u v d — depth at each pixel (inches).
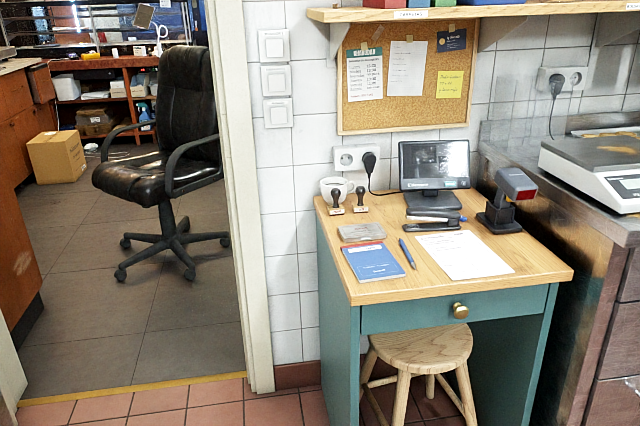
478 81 55.22
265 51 49.90
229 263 102.01
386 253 43.99
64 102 174.00
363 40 50.75
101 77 172.51
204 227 118.05
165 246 103.16
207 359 75.44
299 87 52.32
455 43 52.36
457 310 41.11
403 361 48.93
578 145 45.23
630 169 40.64
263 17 48.89
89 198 137.03
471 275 40.79
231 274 98.01
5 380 64.79
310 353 67.69
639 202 37.64
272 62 50.85
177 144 104.30
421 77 53.32
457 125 56.15
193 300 90.05
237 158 53.90
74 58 169.25
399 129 55.24
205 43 288.23
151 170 97.43
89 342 79.91
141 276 98.24
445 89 54.31
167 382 71.07
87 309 88.39
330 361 57.03
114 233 116.40
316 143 55.22
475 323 59.09
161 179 88.50
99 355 76.96
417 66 52.74
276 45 49.56
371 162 54.59
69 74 180.13
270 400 67.53
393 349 50.63
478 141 58.29
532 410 52.28
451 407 65.55
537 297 43.37
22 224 83.60
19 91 145.37
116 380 71.85
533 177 47.39
